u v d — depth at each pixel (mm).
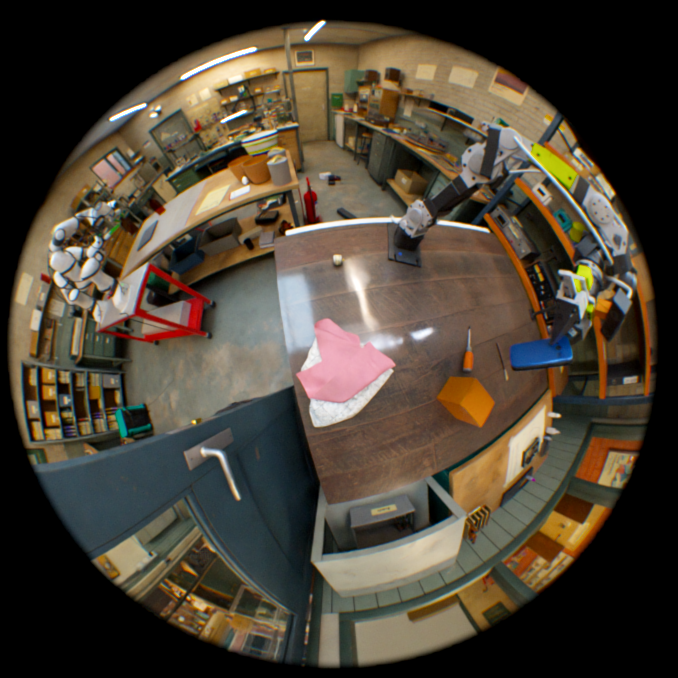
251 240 1255
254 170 543
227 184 682
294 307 437
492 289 454
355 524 383
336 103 1091
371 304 437
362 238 479
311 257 465
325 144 2096
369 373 368
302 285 448
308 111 1291
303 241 478
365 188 1669
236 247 1246
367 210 1570
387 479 353
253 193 634
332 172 1766
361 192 1647
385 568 192
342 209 1496
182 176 994
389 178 1558
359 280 450
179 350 1290
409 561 194
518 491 291
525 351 150
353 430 381
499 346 415
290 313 434
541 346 126
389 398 395
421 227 342
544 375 388
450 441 368
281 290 446
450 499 312
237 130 1166
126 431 743
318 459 367
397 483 350
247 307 1355
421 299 441
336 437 378
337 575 189
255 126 1221
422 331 424
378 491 346
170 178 888
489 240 506
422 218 317
